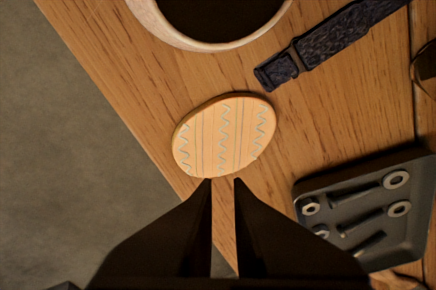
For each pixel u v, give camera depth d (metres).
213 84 0.270
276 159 0.326
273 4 0.185
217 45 0.160
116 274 0.080
